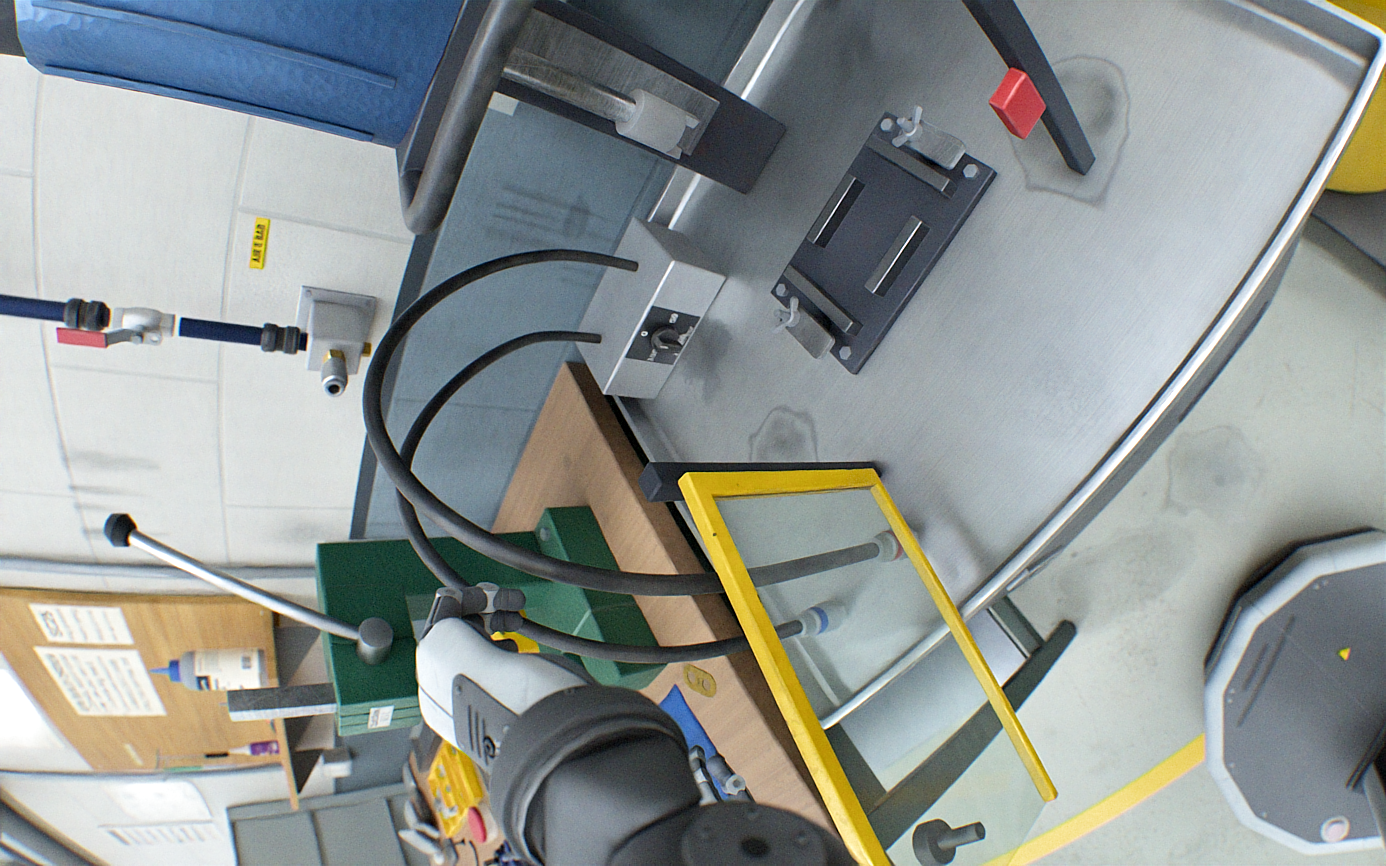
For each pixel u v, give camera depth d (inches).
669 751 5.26
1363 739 16.96
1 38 3.38
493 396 30.33
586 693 6.01
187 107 13.58
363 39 6.77
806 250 21.10
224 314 19.01
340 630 16.07
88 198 12.73
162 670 23.52
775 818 4.18
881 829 17.31
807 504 20.54
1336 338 26.97
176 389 19.29
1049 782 11.60
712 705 20.43
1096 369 13.69
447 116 6.66
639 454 29.55
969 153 16.83
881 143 18.11
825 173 21.19
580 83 11.09
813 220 21.47
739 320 23.94
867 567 18.44
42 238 12.06
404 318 14.75
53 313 12.17
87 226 13.21
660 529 24.23
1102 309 13.65
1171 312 12.24
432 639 7.59
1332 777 17.71
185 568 13.87
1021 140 15.52
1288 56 9.40
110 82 5.13
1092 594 39.17
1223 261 11.22
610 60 17.05
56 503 17.40
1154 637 34.91
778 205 22.87
